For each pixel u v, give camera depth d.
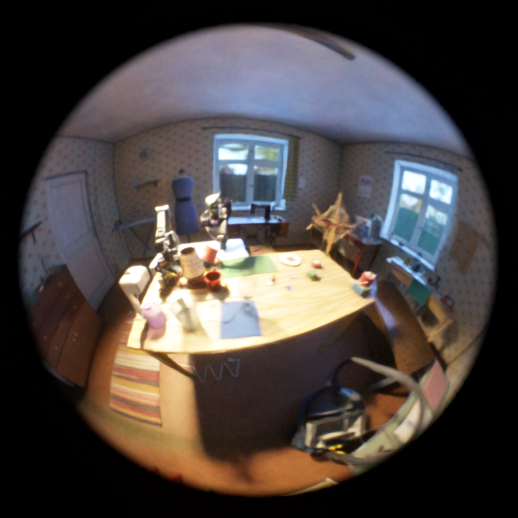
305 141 1.821
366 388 0.576
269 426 0.456
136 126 0.785
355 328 1.200
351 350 0.975
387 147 1.007
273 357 1.007
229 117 1.362
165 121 1.021
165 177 1.643
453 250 0.432
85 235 0.855
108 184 1.137
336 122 1.111
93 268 1.041
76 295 0.492
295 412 0.550
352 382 0.680
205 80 0.422
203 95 0.680
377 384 0.502
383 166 1.259
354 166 1.848
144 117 0.680
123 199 1.521
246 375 0.851
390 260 1.185
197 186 1.896
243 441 0.329
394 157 0.983
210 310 0.558
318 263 0.869
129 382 0.486
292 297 0.652
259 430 0.425
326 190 2.454
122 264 1.776
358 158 1.680
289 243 2.931
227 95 0.763
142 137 1.078
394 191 1.287
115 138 0.738
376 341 0.860
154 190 1.686
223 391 0.705
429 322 0.715
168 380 0.675
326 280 0.773
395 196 1.343
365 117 0.687
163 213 0.717
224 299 0.622
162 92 0.384
